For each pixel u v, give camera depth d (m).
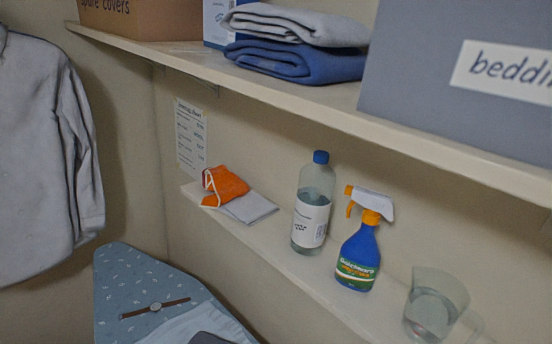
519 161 0.279
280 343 1.118
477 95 0.286
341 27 0.472
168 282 1.185
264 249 0.739
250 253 1.094
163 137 1.323
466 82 0.289
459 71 0.290
